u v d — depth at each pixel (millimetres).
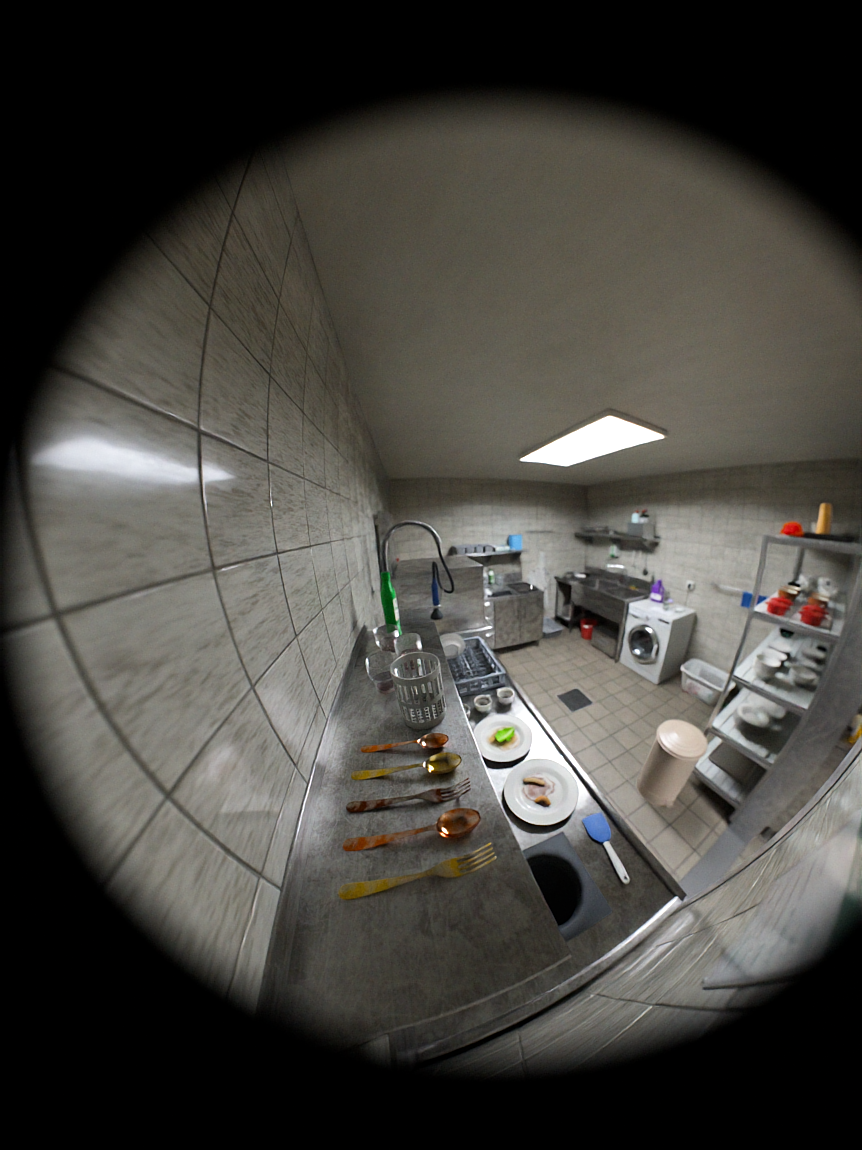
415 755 380
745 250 182
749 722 929
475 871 198
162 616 111
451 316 511
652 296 380
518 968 99
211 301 102
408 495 2998
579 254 303
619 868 408
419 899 161
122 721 63
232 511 208
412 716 475
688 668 2291
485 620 1858
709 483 2033
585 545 4189
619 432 1358
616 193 162
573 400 1058
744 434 1065
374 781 317
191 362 109
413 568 1721
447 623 1752
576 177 147
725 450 1409
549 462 2282
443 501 3178
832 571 1089
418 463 2269
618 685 2449
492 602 3001
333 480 627
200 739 121
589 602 3325
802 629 679
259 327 186
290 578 357
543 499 3697
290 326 260
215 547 180
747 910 102
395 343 599
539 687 2547
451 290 415
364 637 858
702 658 2301
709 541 2149
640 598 2765
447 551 3355
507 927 137
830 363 336
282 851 154
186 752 103
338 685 511
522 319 532
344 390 671
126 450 74
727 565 1986
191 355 106
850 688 464
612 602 2896
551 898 717
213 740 134
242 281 126
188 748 106
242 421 205
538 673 2811
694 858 745
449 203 198
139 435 81
